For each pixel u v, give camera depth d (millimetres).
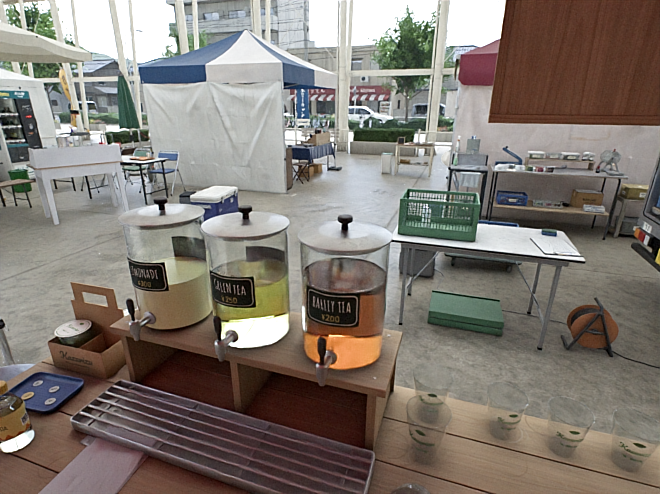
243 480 740
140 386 989
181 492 748
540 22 717
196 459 811
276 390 1016
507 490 754
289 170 7384
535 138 5205
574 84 732
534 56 738
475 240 2631
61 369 1093
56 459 816
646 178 4955
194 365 1112
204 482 768
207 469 766
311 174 8889
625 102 716
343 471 786
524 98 766
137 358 1025
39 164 4980
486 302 3018
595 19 690
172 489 754
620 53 694
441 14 11289
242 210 836
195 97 7067
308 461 808
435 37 11595
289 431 862
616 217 4985
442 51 11611
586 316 2512
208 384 1037
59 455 826
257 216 877
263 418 925
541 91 753
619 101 718
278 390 1020
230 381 1049
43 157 4992
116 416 922
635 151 4896
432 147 8692
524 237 2695
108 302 1086
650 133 4777
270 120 6754
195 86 7005
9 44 5284
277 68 6414
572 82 732
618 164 4999
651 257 3268
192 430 884
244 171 7254
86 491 746
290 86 9511
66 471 787
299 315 1024
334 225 814
